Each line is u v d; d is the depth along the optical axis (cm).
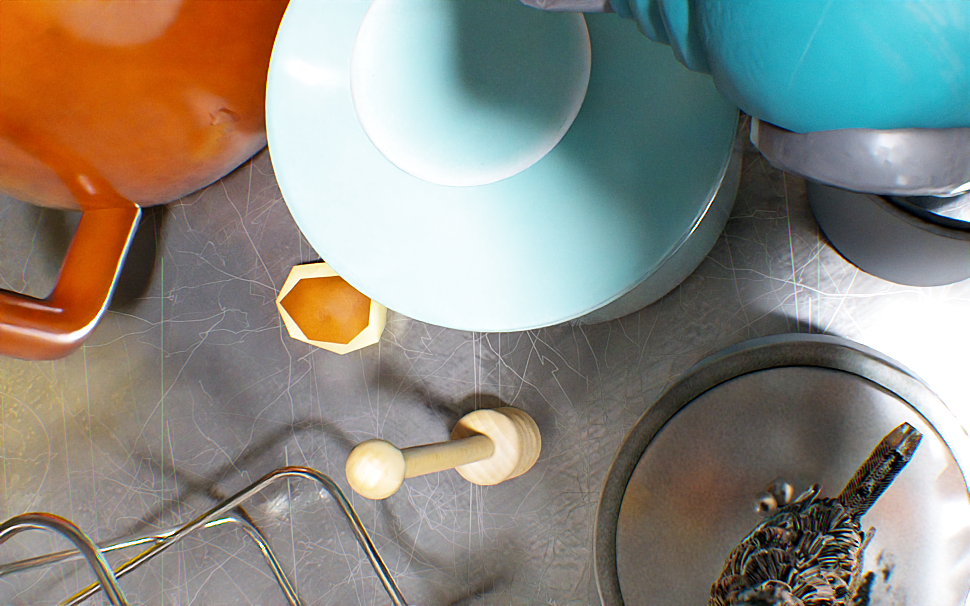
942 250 21.8
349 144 26.0
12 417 38.9
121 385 37.7
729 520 23.8
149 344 37.5
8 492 38.8
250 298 36.6
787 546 20.7
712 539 23.9
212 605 36.4
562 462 33.6
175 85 27.4
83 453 38.0
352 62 24.5
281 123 26.7
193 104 28.4
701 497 24.4
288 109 26.7
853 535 20.8
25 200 30.6
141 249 37.8
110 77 25.7
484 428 31.6
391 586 28.9
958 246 20.8
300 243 36.2
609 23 24.5
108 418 37.8
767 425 24.4
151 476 37.2
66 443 38.2
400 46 24.3
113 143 27.7
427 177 23.9
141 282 37.7
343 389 35.6
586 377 33.6
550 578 33.5
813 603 20.1
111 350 37.9
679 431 25.2
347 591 35.2
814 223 32.0
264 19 29.0
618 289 24.5
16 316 26.5
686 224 24.2
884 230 22.5
